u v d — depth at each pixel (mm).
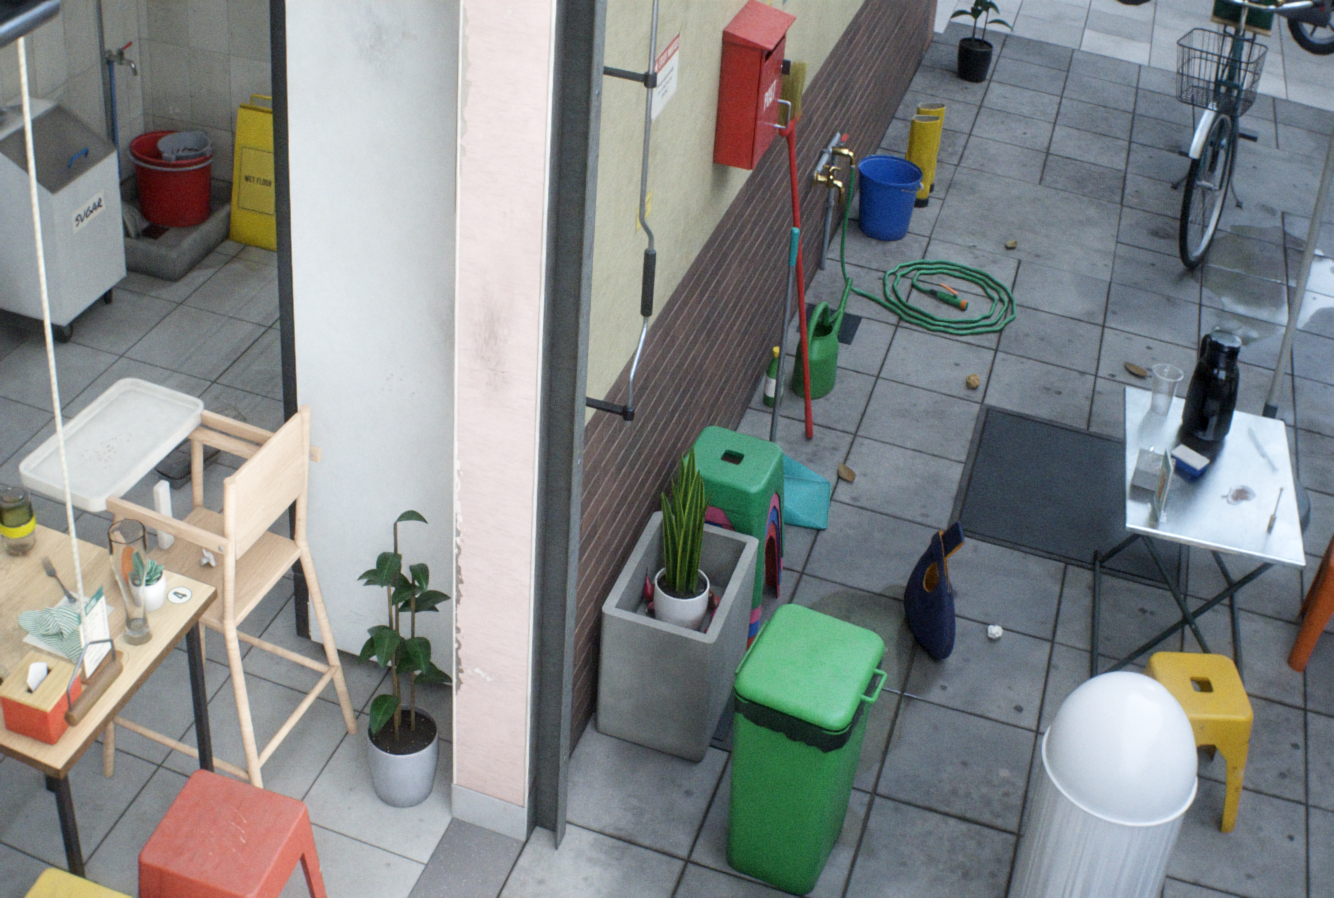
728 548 4521
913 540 5212
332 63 3697
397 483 4168
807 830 3855
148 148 6534
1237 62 6753
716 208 4715
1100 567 5170
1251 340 6520
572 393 3493
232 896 3224
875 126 7572
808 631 3914
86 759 4117
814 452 5577
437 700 4434
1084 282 6797
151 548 4854
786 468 5427
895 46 7721
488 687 3862
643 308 3626
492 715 3898
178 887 3259
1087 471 5618
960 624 4884
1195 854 4164
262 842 3340
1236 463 4645
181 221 6454
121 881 3802
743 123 4471
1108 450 5740
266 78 6415
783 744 3763
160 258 6145
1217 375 4633
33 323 5855
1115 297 6711
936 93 8417
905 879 4039
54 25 5945
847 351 6152
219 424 3978
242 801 3427
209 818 3378
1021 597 5013
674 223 4278
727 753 4364
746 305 5423
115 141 6494
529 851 4021
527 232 3294
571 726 4273
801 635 3899
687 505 4203
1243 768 4159
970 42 8623
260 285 6207
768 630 3907
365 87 3697
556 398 3512
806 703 3705
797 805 3831
